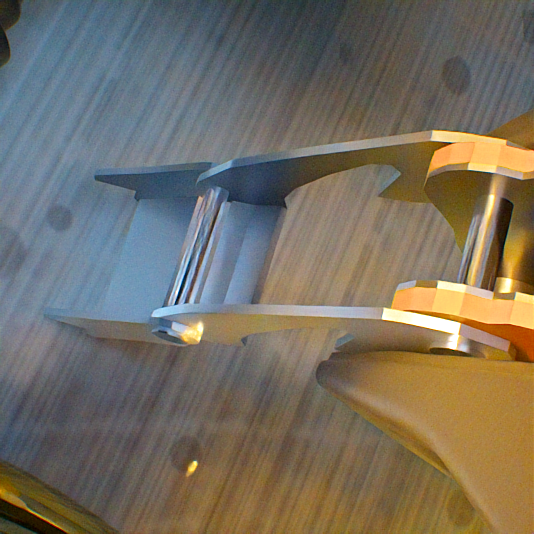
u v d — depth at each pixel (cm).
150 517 12.5
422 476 14.8
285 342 13.7
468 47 16.0
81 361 12.1
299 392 13.8
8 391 11.6
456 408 7.1
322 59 14.4
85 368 12.1
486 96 16.1
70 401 12.0
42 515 10.2
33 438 11.7
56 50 12.2
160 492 12.6
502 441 6.4
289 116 14.0
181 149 13.1
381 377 8.5
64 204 12.2
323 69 14.4
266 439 13.4
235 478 13.1
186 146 13.1
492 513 6.0
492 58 16.2
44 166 12.1
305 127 14.1
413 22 15.4
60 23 12.3
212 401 13.0
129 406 12.4
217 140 13.4
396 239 14.9
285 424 13.6
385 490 14.4
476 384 7.1
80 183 12.3
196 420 12.9
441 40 15.7
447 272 15.4
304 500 13.7
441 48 15.6
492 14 16.3
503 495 6.0
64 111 12.2
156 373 12.6
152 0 13.0
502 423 6.5
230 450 13.1
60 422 11.9
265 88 13.8
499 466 6.2
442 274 15.3
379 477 14.4
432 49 15.5
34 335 11.8
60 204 12.1
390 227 14.8
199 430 12.9
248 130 13.6
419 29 15.4
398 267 14.9
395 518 14.5
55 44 12.2
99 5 12.6
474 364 7.4
